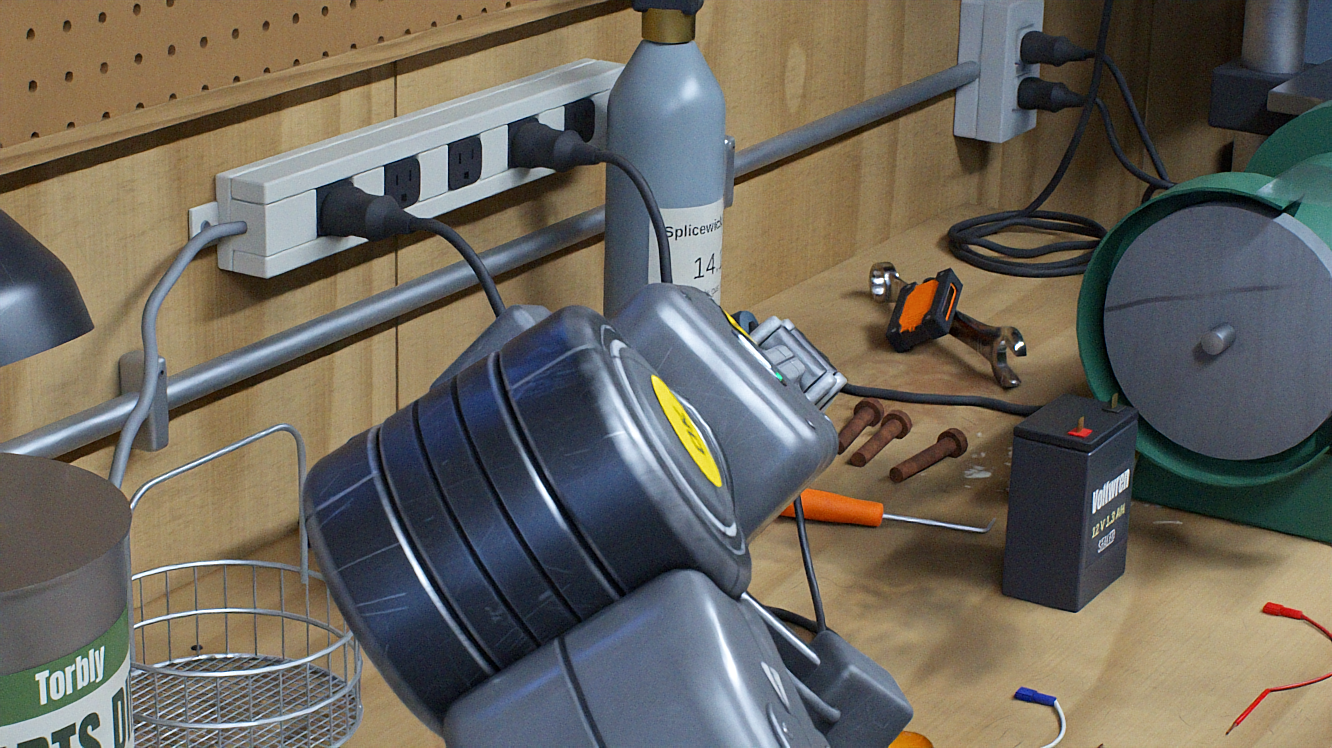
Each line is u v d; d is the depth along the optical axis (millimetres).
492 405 536
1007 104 2273
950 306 1944
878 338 1977
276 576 1543
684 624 518
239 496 1563
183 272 1483
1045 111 2462
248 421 1557
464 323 1727
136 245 1446
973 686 1427
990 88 2269
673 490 527
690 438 552
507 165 1672
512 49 1714
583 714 517
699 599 522
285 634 1469
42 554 1122
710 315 657
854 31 2110
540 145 1657
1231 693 1424
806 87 2059
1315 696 1422
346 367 1628
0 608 1090
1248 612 1525
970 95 2281
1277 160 1777
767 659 541
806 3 2034
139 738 1348
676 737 508
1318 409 1542
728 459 638
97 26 1353
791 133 2017
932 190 2286
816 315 2026
